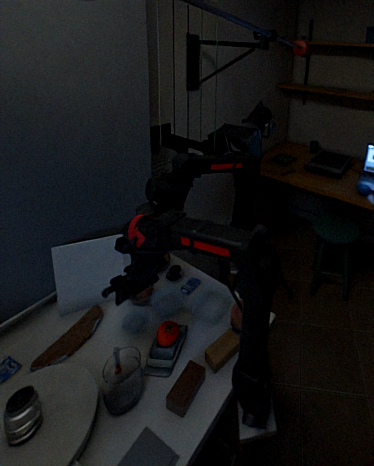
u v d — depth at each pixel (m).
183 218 0.608
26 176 0.709
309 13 2.216
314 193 2.402
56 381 0.616
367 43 1.784
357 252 2.156
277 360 1.346
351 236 1.641
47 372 0.631
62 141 0.769
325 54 2.205
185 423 0.592
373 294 1.775
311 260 2.032
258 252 0.550
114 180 0.928
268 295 0.507
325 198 2.357
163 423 0.589
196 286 0.931
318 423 1.125
